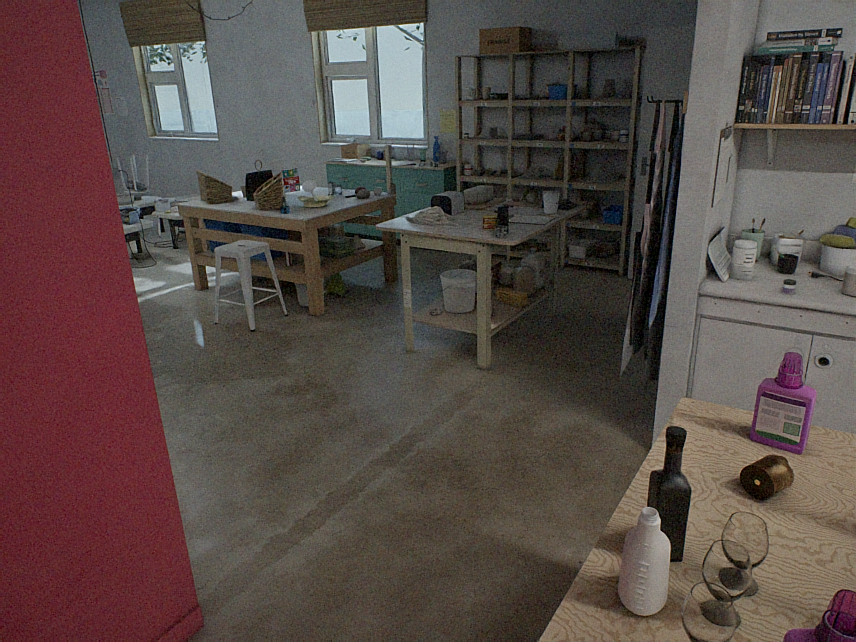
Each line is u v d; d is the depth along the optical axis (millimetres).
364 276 6217
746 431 1661
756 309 2761
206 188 5567
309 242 5007
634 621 1104
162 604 2127
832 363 2673
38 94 1554
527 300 4670
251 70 8252
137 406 1923
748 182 3203
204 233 5672
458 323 4285
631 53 5750
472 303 4493
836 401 2715
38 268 1620
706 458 1553
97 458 1842
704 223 2731
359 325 4996
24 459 1670
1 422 1608
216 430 3562
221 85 8623
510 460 3194
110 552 1930
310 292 5174
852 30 2802
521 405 3716
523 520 2765
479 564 2526
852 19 2791
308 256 5060
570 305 5265
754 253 2878
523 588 2402
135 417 1924
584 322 4901
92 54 9906
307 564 2557
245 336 4858
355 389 3974
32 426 1673
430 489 2992
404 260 4261
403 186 6927
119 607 1989
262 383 4095
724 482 1462
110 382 1837
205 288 5990
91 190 1699
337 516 2830
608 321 4905
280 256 5633
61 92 1597
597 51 5901
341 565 2546
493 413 3639
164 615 2141
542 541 2638
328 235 6043
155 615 2110
